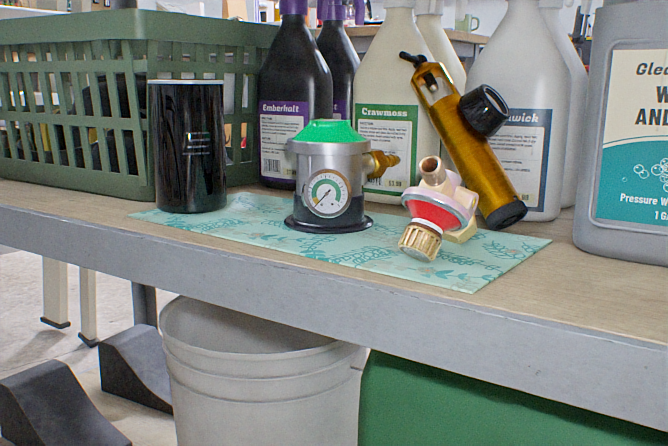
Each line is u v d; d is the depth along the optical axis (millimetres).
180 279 509
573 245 506
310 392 687
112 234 550
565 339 337
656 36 420
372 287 404
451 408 521
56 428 919
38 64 704
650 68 425
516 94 568
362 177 583
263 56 3089
